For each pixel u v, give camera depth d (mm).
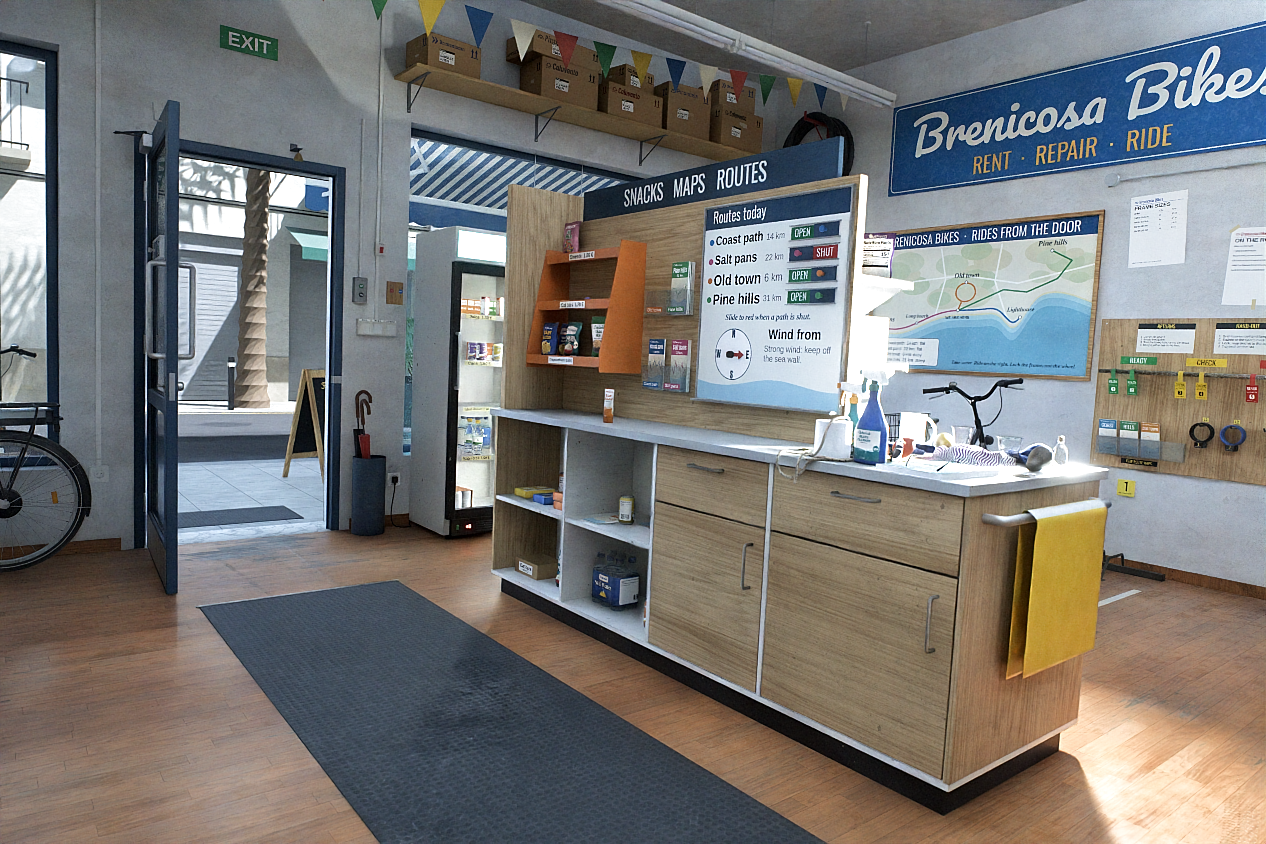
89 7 4078
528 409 3912
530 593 3750
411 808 2055
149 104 4275
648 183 3543
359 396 5101
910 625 2164
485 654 3123
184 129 4384
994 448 5632
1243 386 4491
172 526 3628
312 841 1904
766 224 2987
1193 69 4656
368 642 3189
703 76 5316
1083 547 2260
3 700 2542
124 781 2117
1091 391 5131
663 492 2945
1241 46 4474
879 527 2236
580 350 3947
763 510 2568
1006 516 2139
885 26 5667
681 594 2876
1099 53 5064
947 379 5902
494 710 2640
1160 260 4817
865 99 5713
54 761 2197
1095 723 2754
